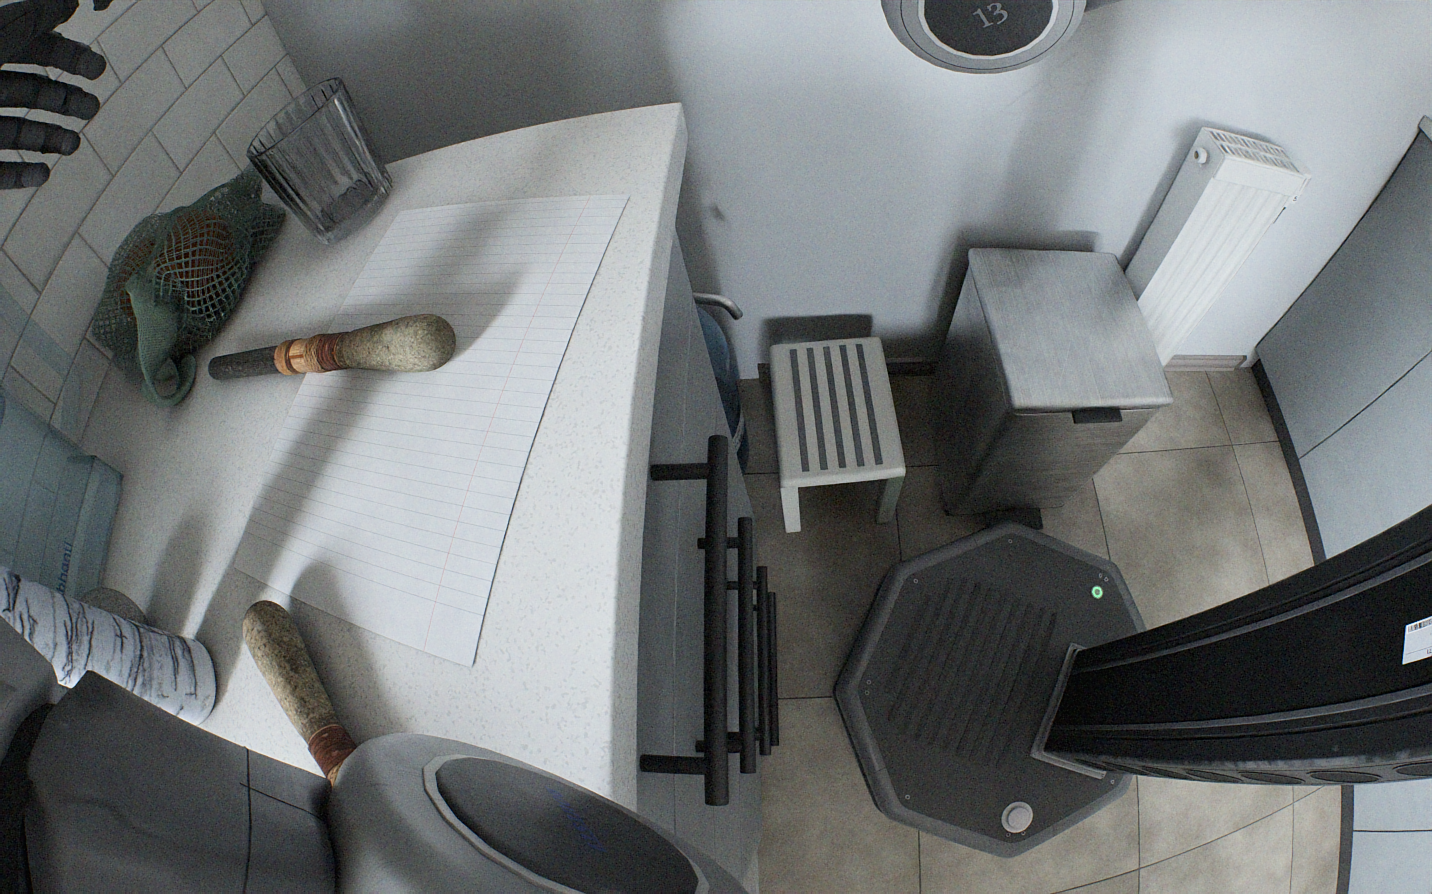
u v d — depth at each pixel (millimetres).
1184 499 1104
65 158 168
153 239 248
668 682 324
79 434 241
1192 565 1034
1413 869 365
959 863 812
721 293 1031
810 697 978
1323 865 639
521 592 190
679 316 420
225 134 400
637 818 120
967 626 788
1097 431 793
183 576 189
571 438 218
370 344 219
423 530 201
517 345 240
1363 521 791
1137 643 568
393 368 225
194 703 144
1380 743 167
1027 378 736
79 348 238
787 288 1025
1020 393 726
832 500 1152
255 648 152
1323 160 641
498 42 555
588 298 251
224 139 401
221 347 264
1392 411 709
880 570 1081
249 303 280
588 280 256
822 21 576
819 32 590
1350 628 240
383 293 265
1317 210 745
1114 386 725
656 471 321
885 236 911
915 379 1273
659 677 305
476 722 168
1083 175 772
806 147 751
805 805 884
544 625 185
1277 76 532
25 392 166
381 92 575
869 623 807
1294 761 236
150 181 301
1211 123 641
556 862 70
